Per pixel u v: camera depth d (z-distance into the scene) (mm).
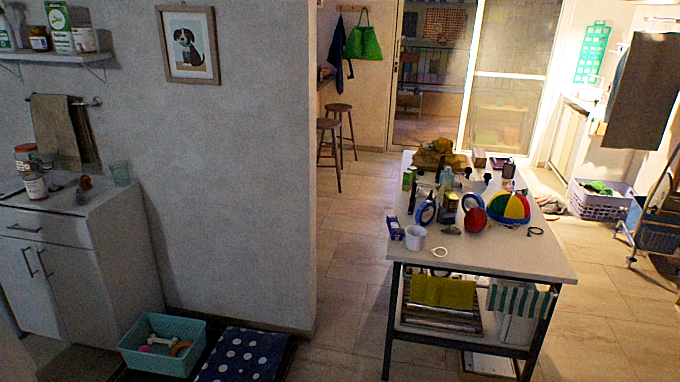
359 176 4247
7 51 1653
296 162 1737
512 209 1837
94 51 1598
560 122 4358
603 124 3478
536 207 2022
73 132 1781
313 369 2002
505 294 1494
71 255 1737
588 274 2781
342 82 4501
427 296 1570
